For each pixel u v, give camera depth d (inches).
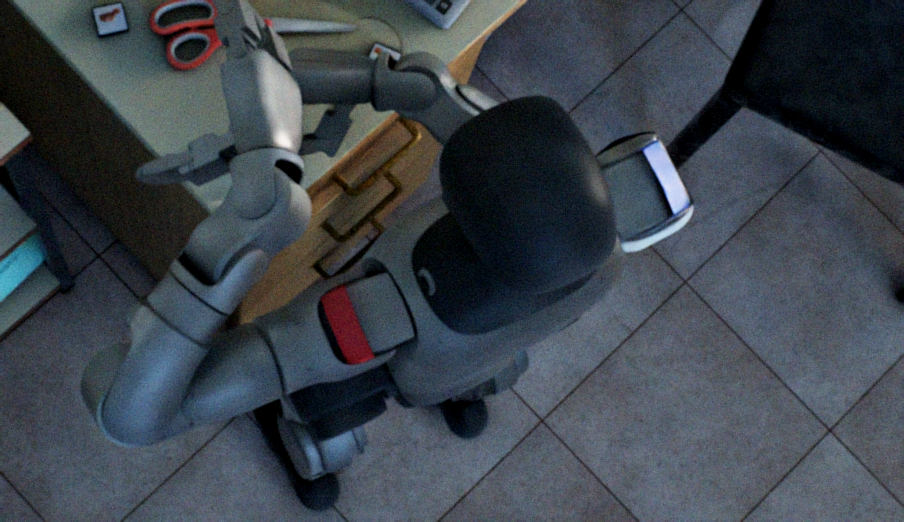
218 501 97.70
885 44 89.35
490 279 55.30
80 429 97.66
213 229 53.31
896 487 102.64
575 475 100.49
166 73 71.77
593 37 106.67
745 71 88.22
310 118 72.09
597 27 106.85
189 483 97.73
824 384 103.52
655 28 107.30
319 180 71.74
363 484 98.89
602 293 58.51
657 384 102.28
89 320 99.08
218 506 97.64
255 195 53.06
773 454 102.19
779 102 88.15
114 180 85.86
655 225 58.55
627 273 103.57
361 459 99.20
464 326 56.02
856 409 103.41
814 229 105.63
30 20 71.74
